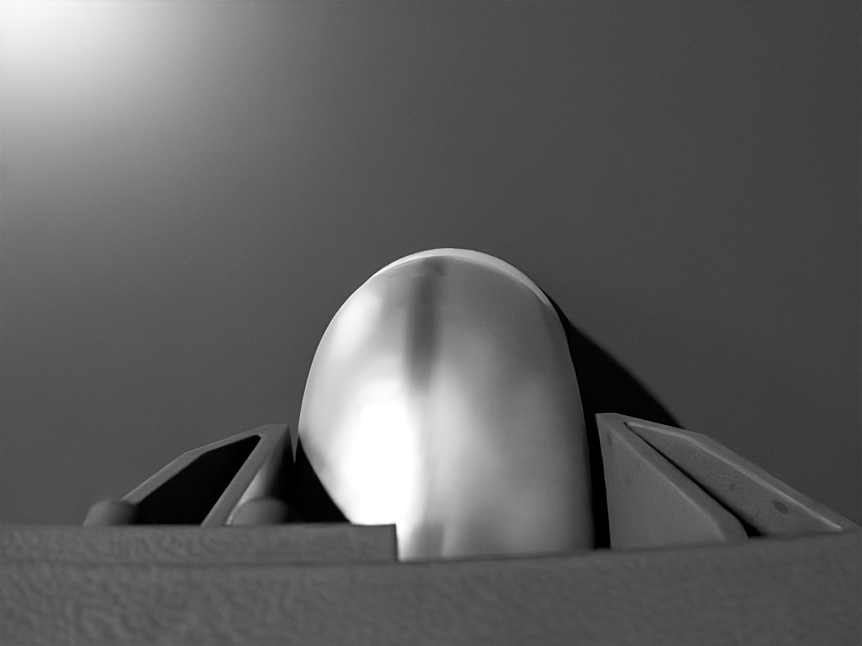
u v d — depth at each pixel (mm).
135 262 136
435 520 76
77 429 140
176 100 133
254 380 136
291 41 130
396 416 81
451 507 77
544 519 80
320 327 134
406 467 78
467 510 77
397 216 131
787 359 128
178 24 132
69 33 133
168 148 134
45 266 138
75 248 137
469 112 129
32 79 135
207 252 135
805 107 124
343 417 84
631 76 126
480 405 81
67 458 141
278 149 132
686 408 130
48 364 139
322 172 132
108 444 140
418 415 81
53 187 136
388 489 78
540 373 88
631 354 130
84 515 141
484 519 77
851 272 126
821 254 126
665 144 127
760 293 127
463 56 128
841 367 127
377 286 101
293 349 135
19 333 139
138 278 136
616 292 129
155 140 134
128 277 136
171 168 134
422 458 78
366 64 130
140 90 133
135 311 137
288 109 131
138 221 135
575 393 94
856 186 124
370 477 79
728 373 129
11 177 137
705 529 59
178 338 137
